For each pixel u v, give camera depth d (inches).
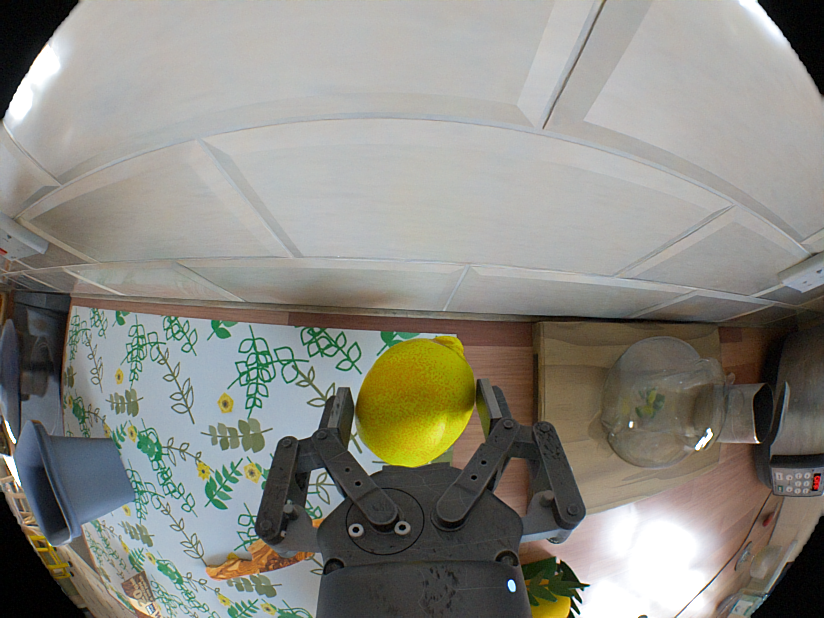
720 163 2.17
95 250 5.07
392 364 6.90
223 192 3.70
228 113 2.29
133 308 10.56
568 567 7.80
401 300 9.45
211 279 7.75
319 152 3.06
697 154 2.21
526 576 8.51
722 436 7.65
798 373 7.14
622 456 9.16
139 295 10.08
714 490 9.21
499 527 3.61
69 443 5.62
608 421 9.51
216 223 4.54
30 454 3.77
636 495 8.71
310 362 10.46
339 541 3.49
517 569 2.77
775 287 5.49
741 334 11.56
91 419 8.86
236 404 9.90
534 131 2.70
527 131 2.72
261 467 9.36
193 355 10.23
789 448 6.16
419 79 2.12
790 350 8.59
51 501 4.23
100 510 5.41
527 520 3.84
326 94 2.25
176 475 8.86
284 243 5.63
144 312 10.56
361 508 3.77
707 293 7.00
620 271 6.11
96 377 9.47
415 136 2.87
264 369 10.30
